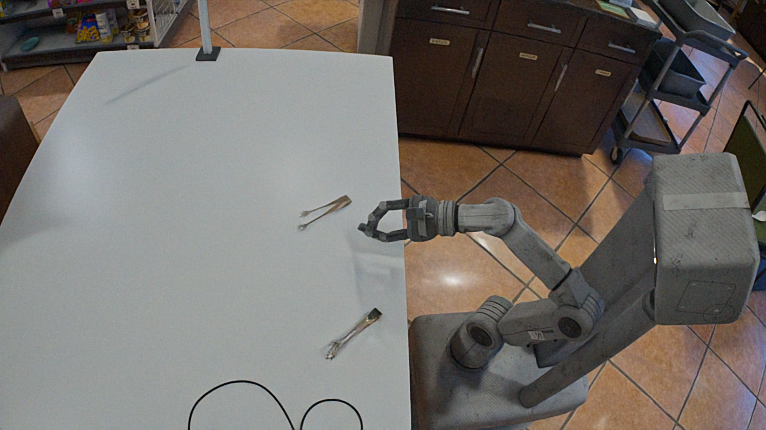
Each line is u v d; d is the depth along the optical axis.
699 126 2.630
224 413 0.637
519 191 2.000
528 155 2.150
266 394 0.666
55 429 0.560
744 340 1.627
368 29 2.128
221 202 0.870
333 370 0.703
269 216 0.864
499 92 1.818
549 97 1.820
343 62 1.180
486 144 2.144
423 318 1.065
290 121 1.023
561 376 0.786
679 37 1.545
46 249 0.752
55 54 2.126
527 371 0.996
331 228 0.864
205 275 0.774
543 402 0.955
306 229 0.856
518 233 0.700
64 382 0.611
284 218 0.865
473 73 1.690
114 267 0.756
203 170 0.913
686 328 1.651
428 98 1.856
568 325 0.681
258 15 2.660
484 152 2.121
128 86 1.053
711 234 0.383
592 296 0.682
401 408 0.677
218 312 0.737
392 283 0.809
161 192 0.868
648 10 3.836
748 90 3.296
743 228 0.363
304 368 0.699
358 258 0.832
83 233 0.787
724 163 0.428
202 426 0.619
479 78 1.759
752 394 1.454
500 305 0.885
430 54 1.678
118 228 0.805
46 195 0.826
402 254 0.847
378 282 0.807
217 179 0.903
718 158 0.438
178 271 0.771
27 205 0.804
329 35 2.576
